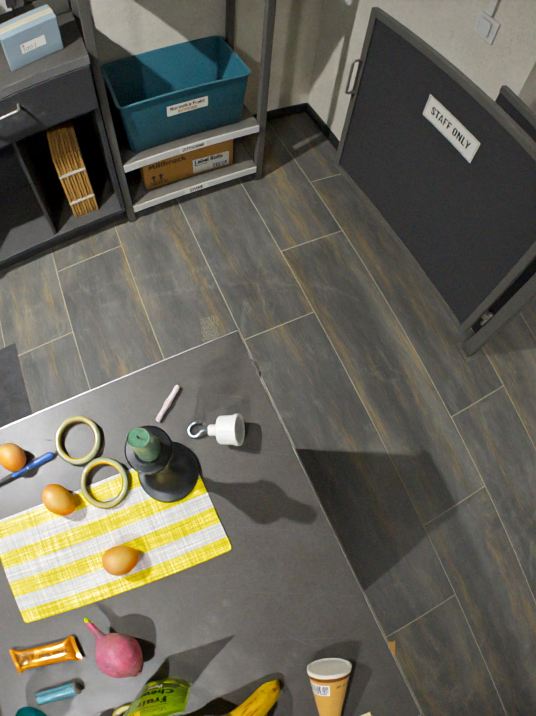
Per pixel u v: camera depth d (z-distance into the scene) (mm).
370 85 1509
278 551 673
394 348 1821
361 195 1932
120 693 570
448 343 1843
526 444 1696
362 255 1976
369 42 1366
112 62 1553
